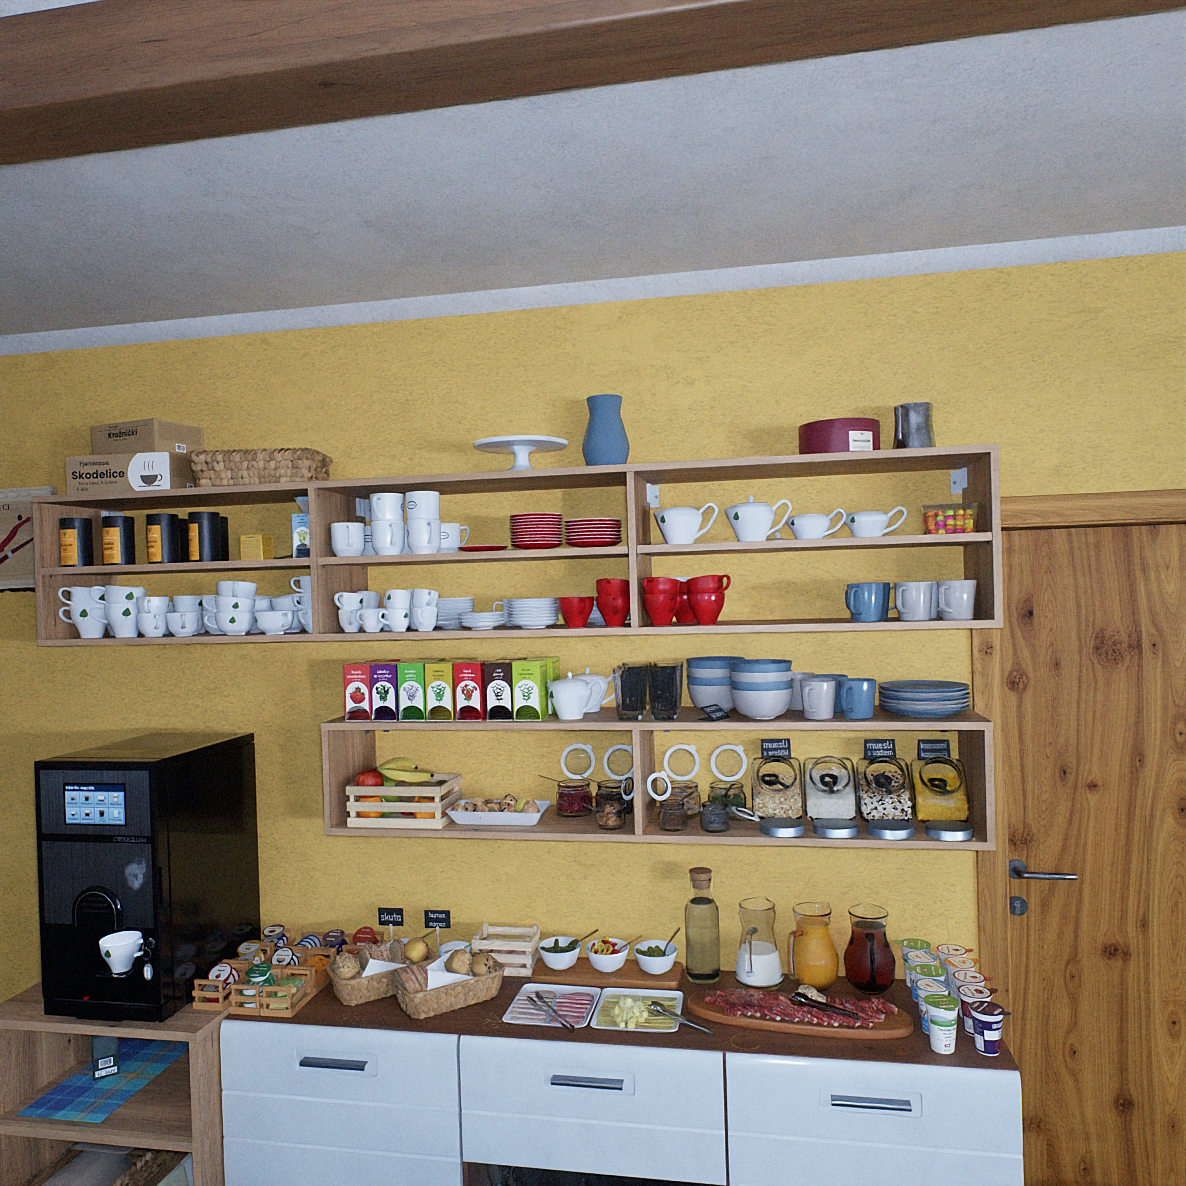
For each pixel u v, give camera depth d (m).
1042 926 2.356
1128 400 2.198
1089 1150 2.344
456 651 2.523
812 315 2.332
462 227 2.016
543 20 1.105
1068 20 1.118
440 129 1.587
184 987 2.165
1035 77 1.477
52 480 2.751
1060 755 2.342
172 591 2.682
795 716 2.163
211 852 2.284
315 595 2.275
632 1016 2.042
